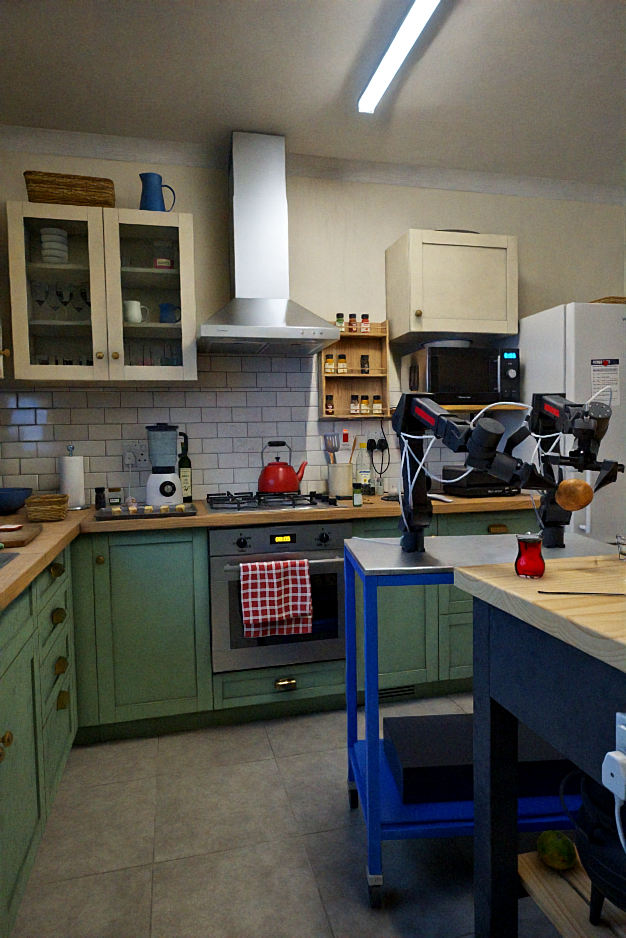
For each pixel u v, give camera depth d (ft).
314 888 4.927
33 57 6.731
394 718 5.759
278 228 8.547
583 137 8.807
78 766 6.858
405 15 6.125
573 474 8.292
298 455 9.588
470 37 6.541
